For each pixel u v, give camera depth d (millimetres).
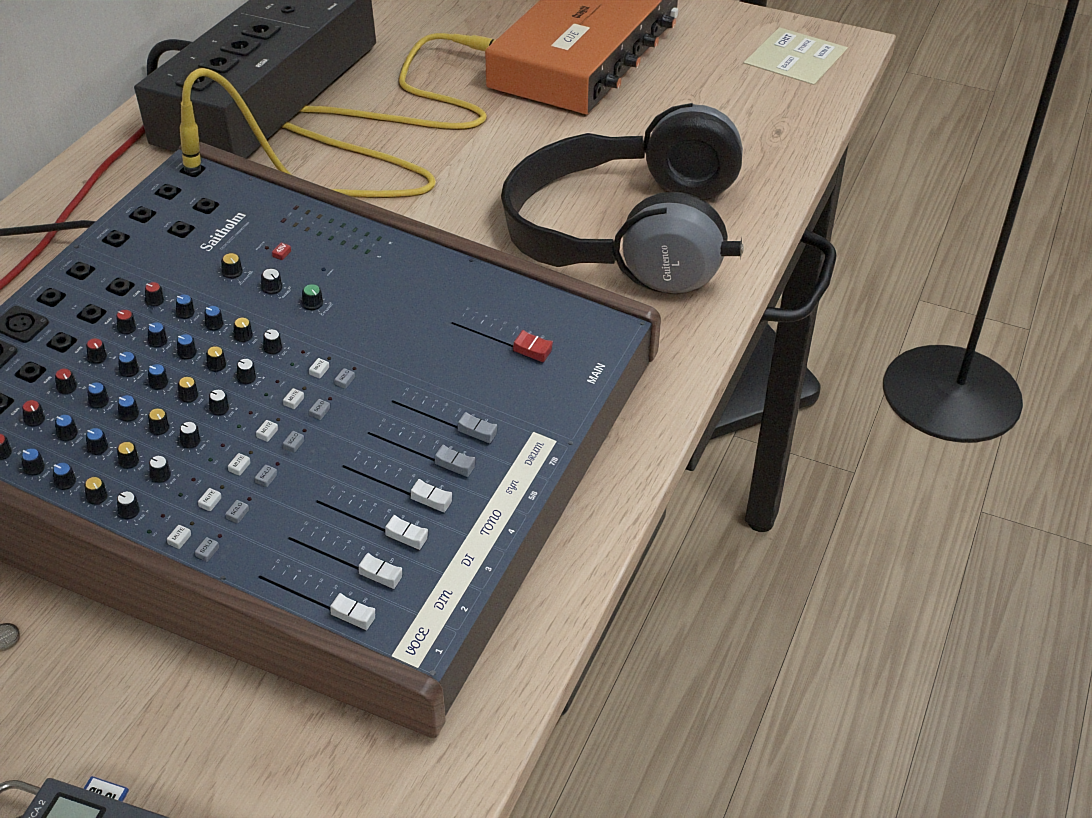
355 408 883
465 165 1196
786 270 1244
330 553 799
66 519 792
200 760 759
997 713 1664
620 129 1241
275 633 758
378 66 1323
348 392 892
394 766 758
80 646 816
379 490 836
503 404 898
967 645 1739
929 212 2438
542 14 1307
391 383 902
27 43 1179
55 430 843
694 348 1019
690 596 1797
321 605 776
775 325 2204
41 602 840
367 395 892
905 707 1671
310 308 941
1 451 818
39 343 895
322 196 1027
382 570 782
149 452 839
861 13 2991
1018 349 2164
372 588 785
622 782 1594
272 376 895
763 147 1221
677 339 1026
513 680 801
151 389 876
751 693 1686
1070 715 1661
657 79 1307
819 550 1856
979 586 1810
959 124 2657
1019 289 2277
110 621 830
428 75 1310
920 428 2024
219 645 798
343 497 830
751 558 1845
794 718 1659
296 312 940
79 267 950
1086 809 1566
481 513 832
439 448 866
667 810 1567
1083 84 2778
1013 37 2920
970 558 1846
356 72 1314
